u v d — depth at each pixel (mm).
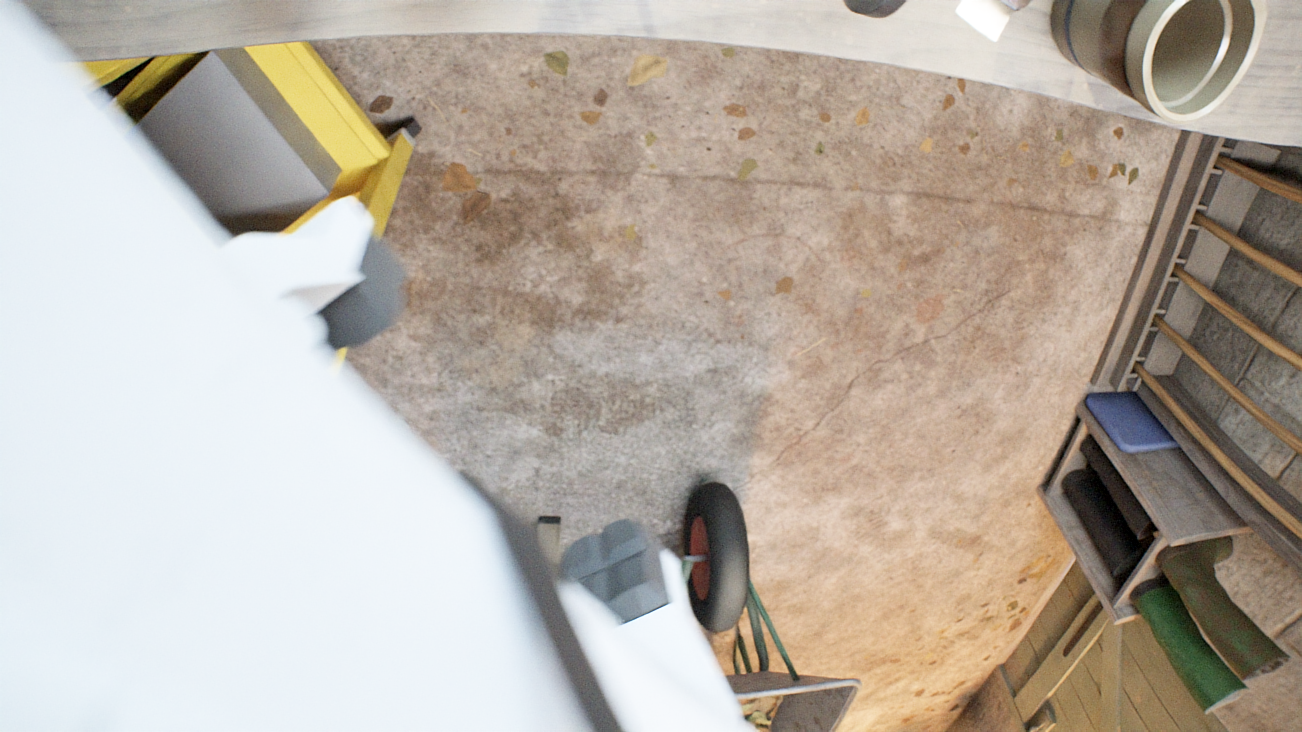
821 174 1513
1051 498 2129
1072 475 2067
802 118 1440
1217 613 1440
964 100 1446
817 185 1526
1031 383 1925
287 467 52
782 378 1797
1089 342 1874
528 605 67
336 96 1103
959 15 518
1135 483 1721
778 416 1862
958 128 1482
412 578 59
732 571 1670
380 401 1693
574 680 63
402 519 62
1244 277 1689
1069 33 502
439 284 1549
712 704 106
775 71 1380
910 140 1488
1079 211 1630
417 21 482
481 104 1350
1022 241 1661
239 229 1085
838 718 1673
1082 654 2316
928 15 517
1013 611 2613
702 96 1394
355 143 1140
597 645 82
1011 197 1590
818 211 1561
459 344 1635
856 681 1565
